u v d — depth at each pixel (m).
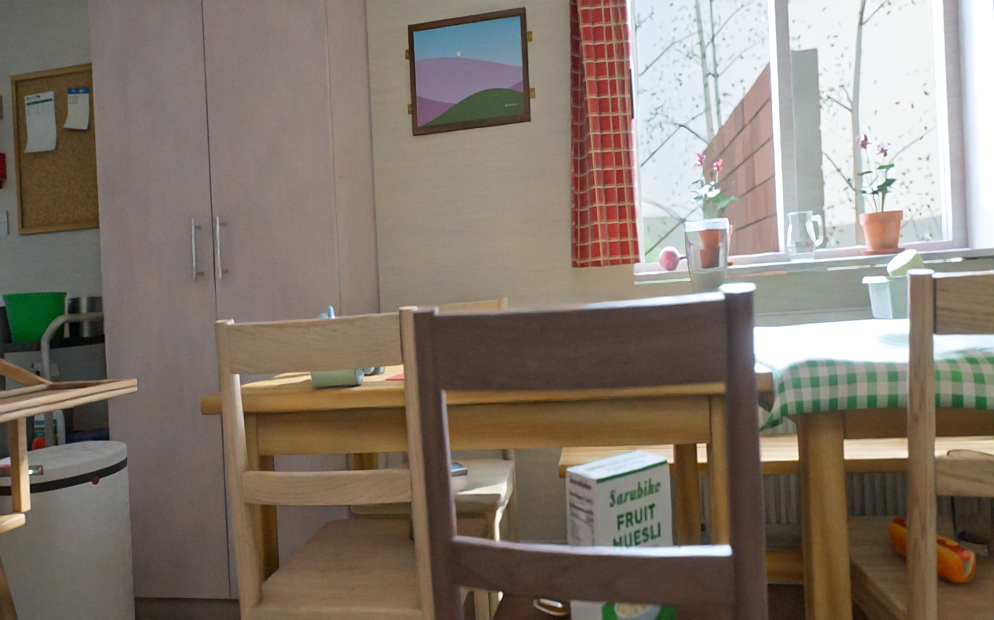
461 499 1.548
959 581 0.963
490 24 2.252
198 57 2.058
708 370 0.594
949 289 0.834
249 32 2.024
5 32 2.638
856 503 1.978
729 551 0.612
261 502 1.040
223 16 2.040
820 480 1.030
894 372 0.957
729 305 0.587
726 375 0.592
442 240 2.306
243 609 1.066
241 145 2.034
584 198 2.129
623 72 2.070
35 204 2.607
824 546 1.031
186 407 2.081
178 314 2.082
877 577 1.009
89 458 1.522
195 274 2.023
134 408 2.116
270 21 2.011
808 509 1.044
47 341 2.050
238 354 1.025
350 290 2.080
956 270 2.002
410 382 0.977
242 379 2.043
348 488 1.003
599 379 0.614
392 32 2.331
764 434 1.969
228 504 2.057
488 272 2.276
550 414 1.108
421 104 2.301
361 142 2.238
